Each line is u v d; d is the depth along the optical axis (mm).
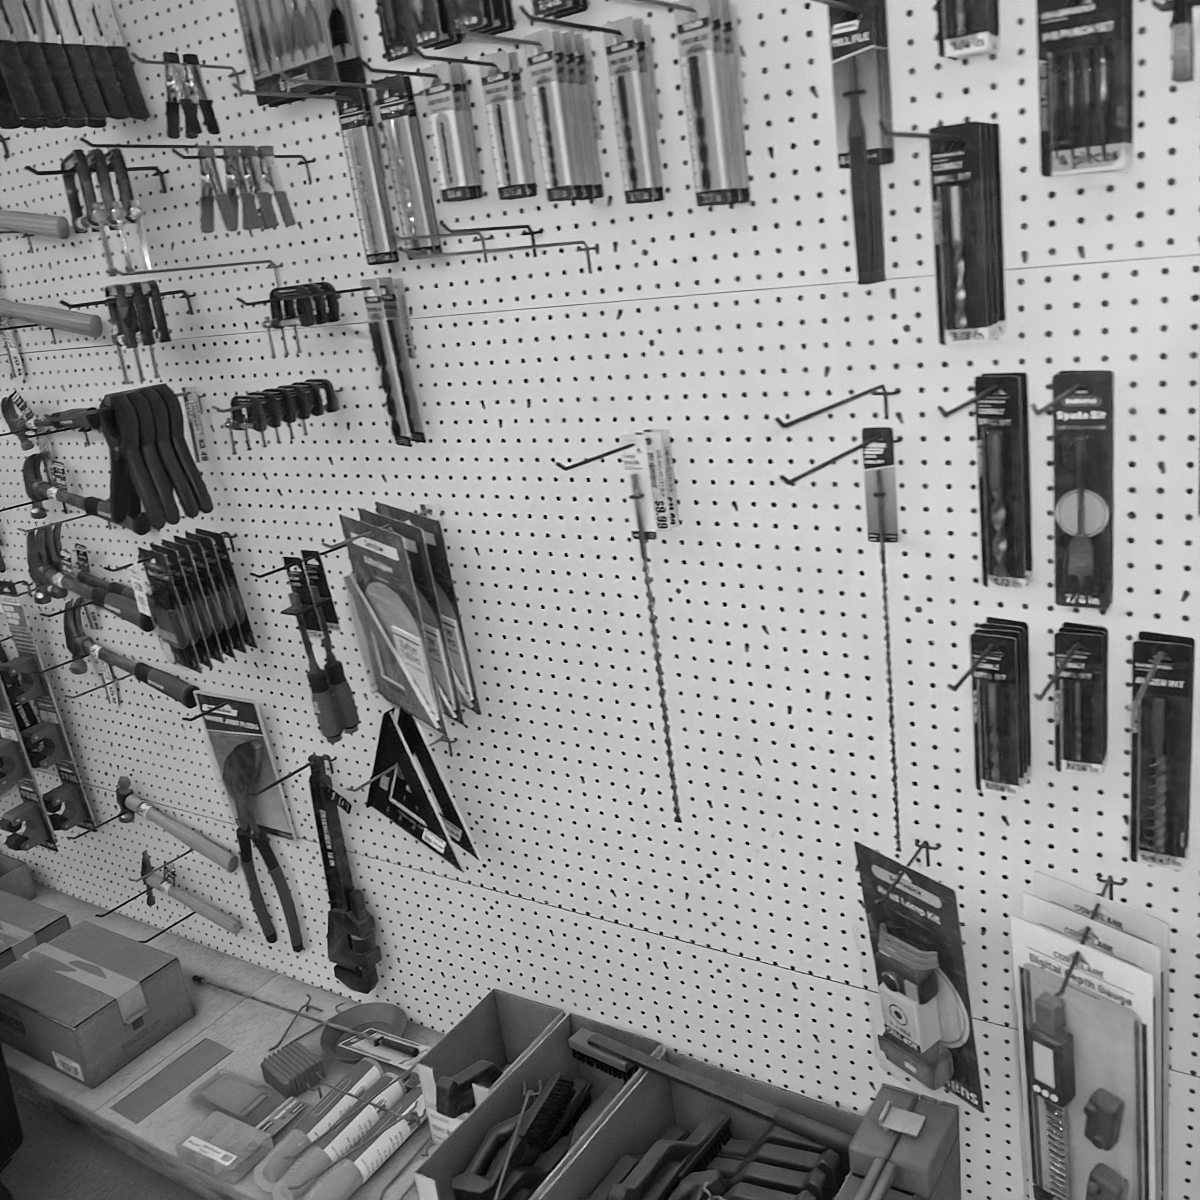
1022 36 1049
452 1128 1749
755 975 1595
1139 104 1016
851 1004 1519
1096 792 1243
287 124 1561
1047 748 1257
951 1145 1395
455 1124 1741
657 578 1469
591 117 1279
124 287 1715
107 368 1951
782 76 1180
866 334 1219
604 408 1429
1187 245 1032
